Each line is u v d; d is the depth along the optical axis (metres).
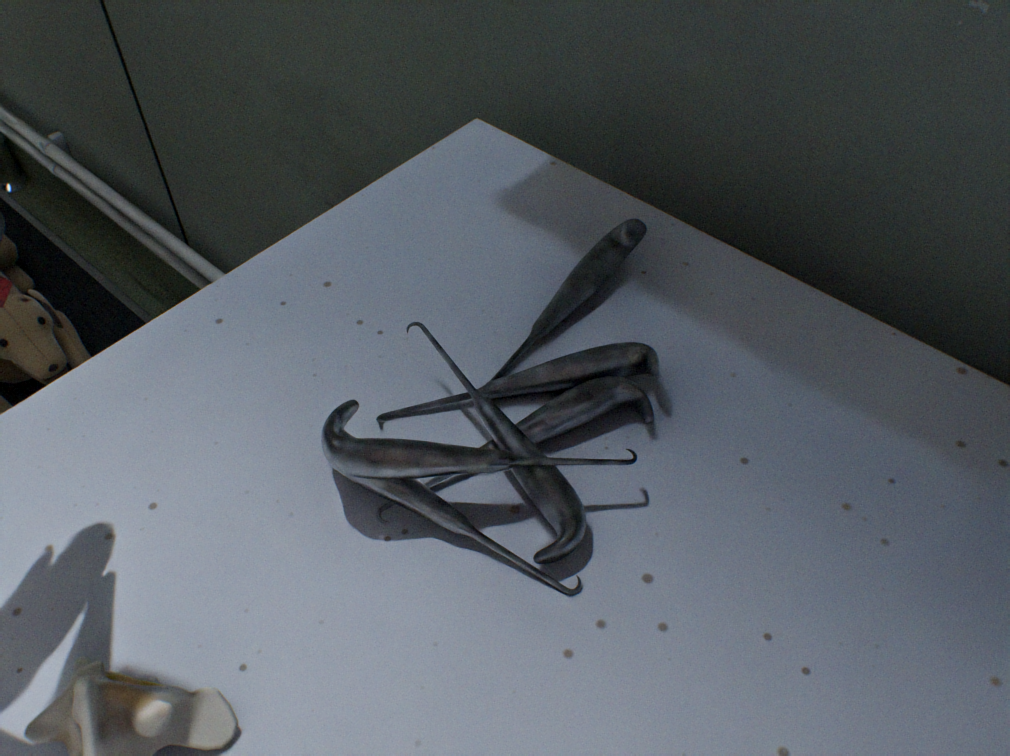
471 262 0.660
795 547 0.496
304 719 0.451
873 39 0.567
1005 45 0.516
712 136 0.697
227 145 1.325
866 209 0.638
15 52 1.774
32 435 0.580
